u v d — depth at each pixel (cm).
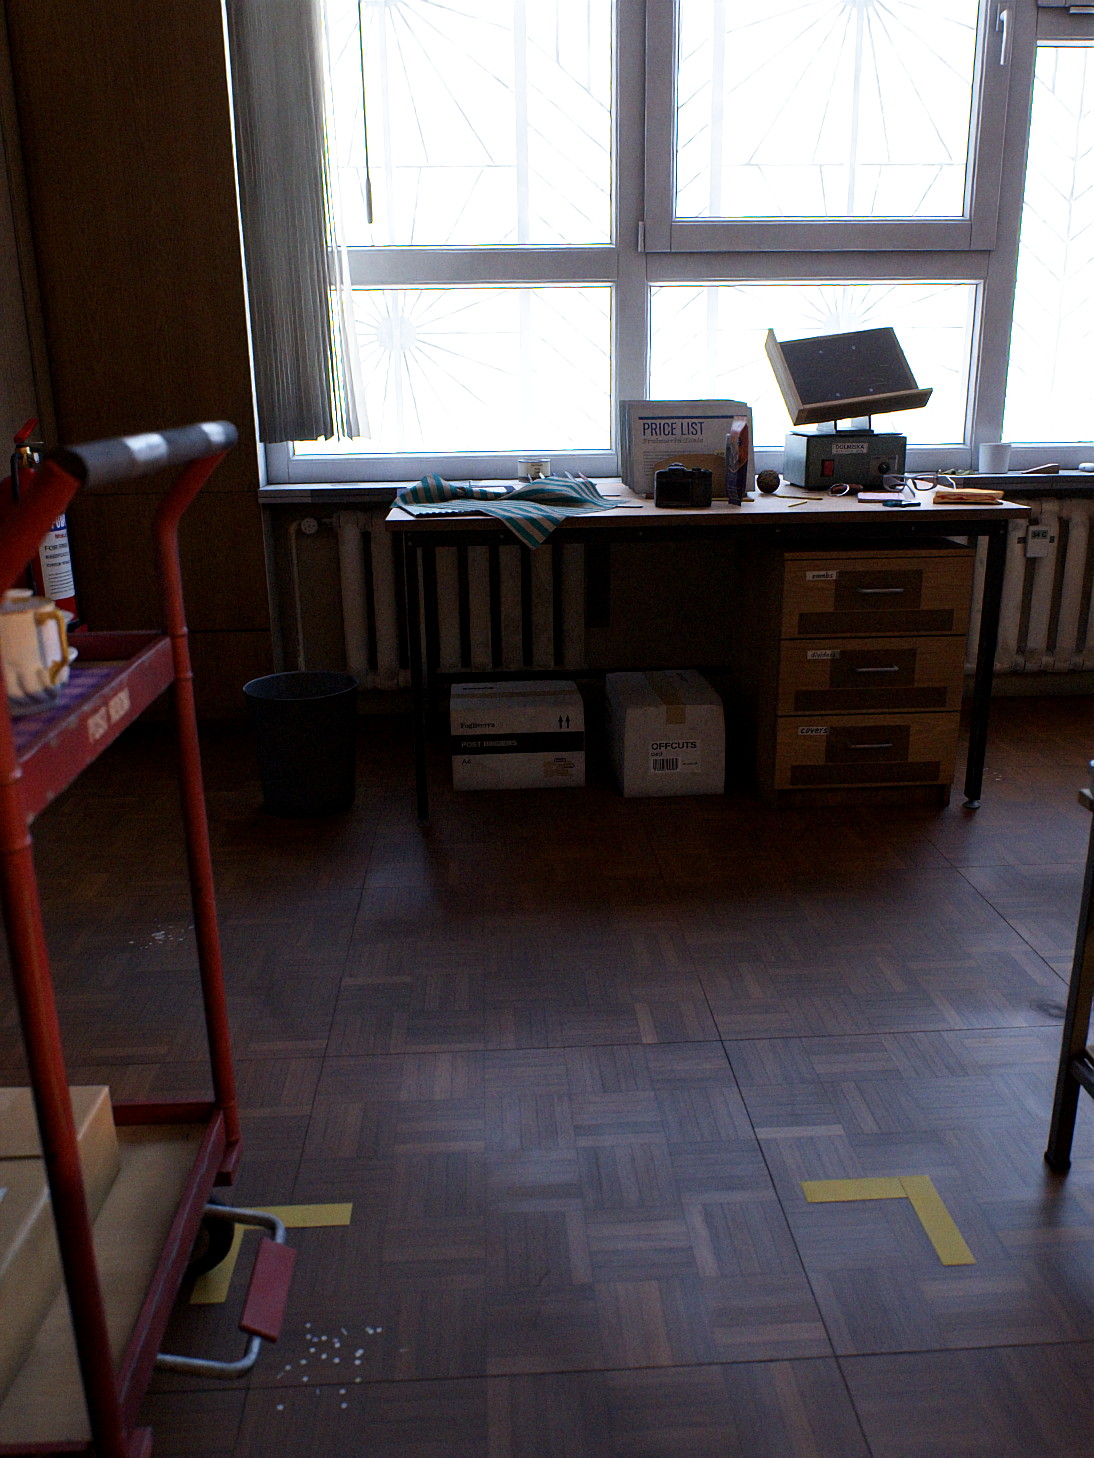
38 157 300.3
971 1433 114.5
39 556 271.6
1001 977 201.2
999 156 321.7
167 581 114.4
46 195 303.1
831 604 263.2
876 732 272.7
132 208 305.1
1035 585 350.1
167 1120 133.4
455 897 235.6
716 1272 136.0
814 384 297.7
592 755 322.4
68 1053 182.4
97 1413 88.2
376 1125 163.9
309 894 237.9
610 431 342.5
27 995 77.7
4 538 69.1
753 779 296.2
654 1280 134.9
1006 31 307.9
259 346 303.4
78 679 110.0
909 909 227.3
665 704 283.8
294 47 285.8
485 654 346.4
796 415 289.6
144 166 302.3
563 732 292.9
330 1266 137.8
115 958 212.5
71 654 112.2
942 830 266.1
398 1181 152.3
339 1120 165.1
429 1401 119.2
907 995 195.9
